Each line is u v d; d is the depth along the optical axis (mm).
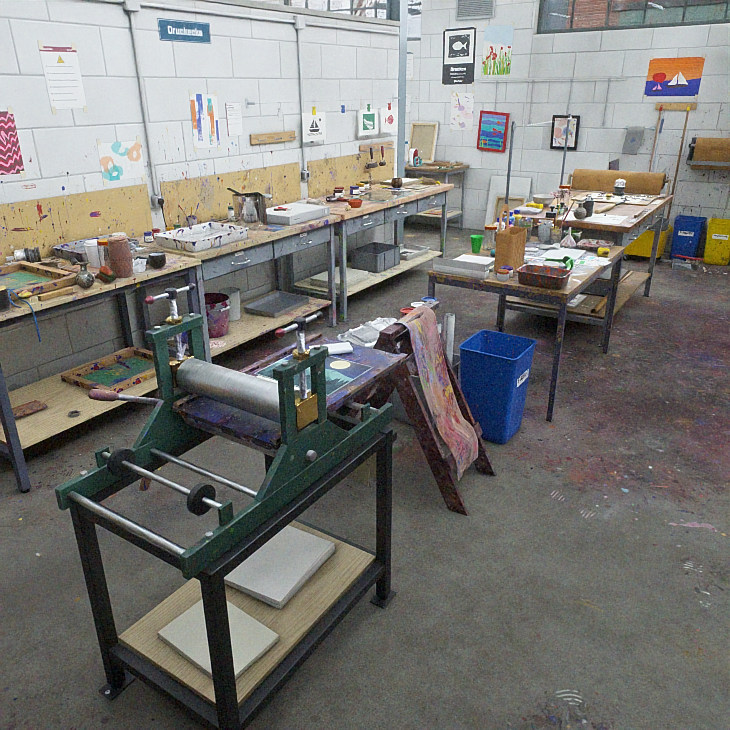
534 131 7379
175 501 2876
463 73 7609
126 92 3730
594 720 1883
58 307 2879
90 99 3557
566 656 2089
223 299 4256
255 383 1728
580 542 2603
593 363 4265
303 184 5225
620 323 4972
